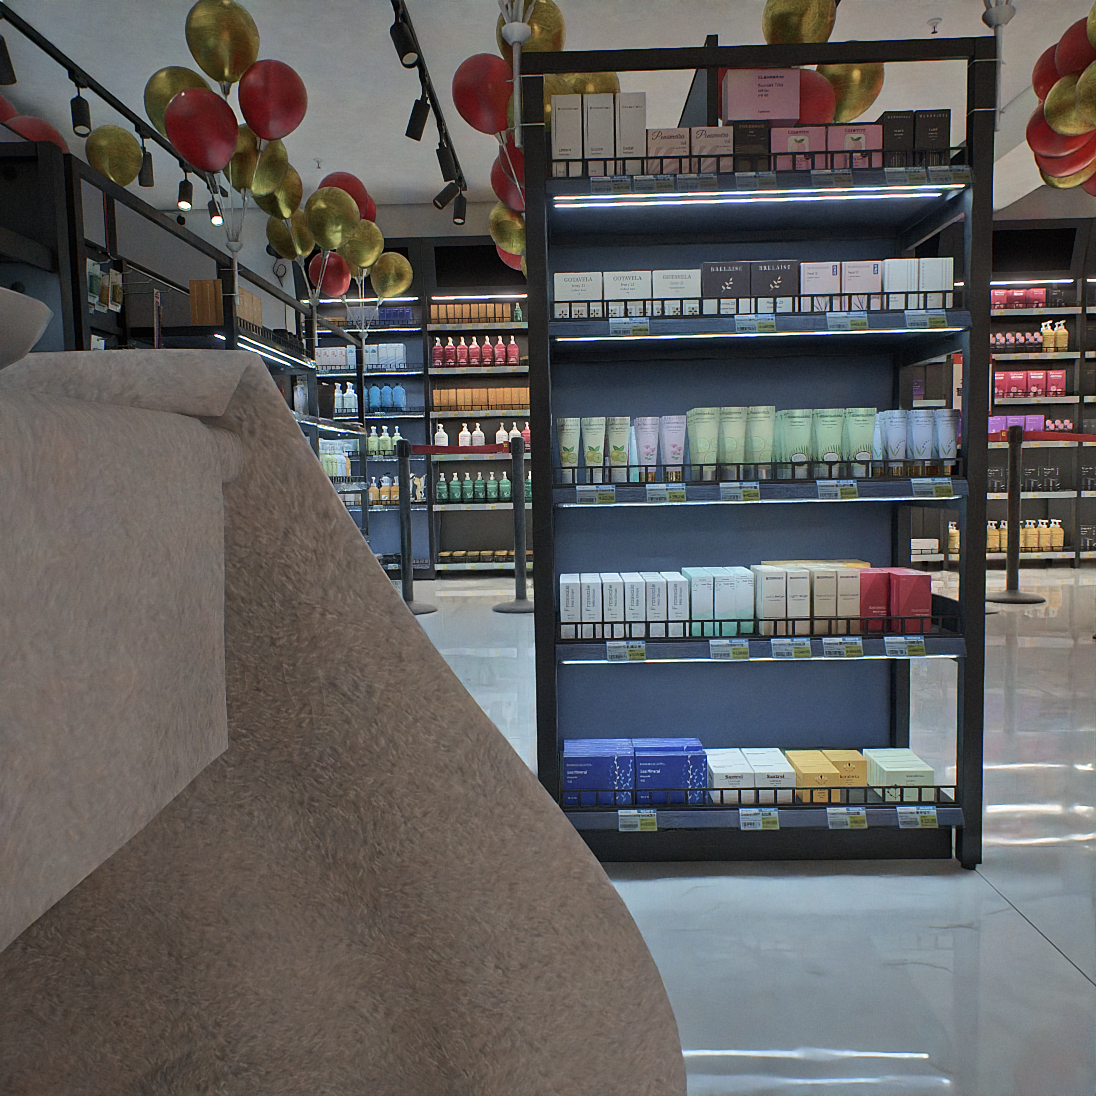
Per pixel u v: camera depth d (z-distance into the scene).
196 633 0.331
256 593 0.434
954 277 6.537
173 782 0.309
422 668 0.442
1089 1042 1.214
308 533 0.422
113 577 0.275
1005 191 6.049
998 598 5.081
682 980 1.378
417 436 7.059
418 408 7.042
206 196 6.691
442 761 0.444
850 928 1.523
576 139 1.669
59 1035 0.465
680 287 1.686
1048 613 4.681
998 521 7.024
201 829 0.452
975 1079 1.145
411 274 5.042
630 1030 0.456
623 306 1.690
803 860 1.790
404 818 0.444
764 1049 1.211
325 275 4.880
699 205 1.791
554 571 2.181
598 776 1.761
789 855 1.781
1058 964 1.403
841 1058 1.190
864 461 1.684
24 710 0.233
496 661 3.764
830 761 1.827
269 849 0.454
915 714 2.827
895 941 1.479
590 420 1.721
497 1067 0.445
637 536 2.078
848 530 2.067
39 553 0.240
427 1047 0.458
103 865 0.454
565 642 1.716
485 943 0.443
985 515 1.677
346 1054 0.463
